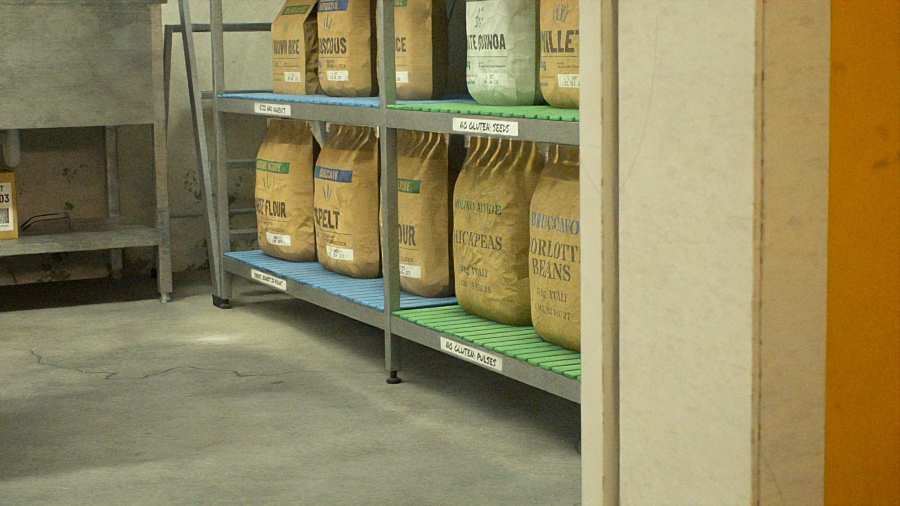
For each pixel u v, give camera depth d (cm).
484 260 320.8
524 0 312.5
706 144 131.5
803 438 131.0
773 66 125.6
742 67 126.4
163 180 451.6
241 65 522.8
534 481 263.4
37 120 432.5
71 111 436.4
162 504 253.6
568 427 300.1
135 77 443.2
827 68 128.0
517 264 314.9
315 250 416.9
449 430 299.3
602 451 149.4
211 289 480.5
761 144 126.1
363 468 273.3
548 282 291.6
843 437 133.9
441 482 263.7
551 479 264.5
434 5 355.0
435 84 357.5
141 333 407.5
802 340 129.9
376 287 372.7
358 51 385.6
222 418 312.1
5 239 445.8
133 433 301.0
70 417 315.0
